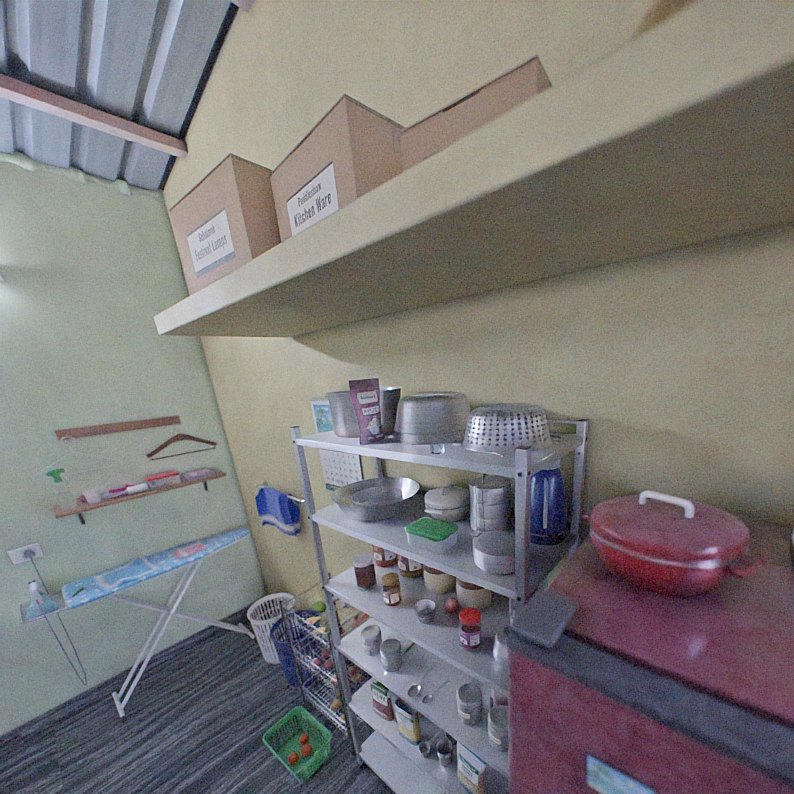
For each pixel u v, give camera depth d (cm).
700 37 29.4
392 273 76.7
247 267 84.0
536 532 99.3
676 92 31.2
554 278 91.5
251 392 222.5
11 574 197.9
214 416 264.2
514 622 46.8
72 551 215.7
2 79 140.9
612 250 71.8
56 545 210.0
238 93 149.3
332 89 118.5
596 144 35.9
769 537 65.1
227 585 290.3
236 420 250.4
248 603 306.3
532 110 38.4
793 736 32.2
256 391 217.7
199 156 182.7
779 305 67.6
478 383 115.0
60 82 148.7
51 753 200.2
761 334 70.2
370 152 79.4
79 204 196.6
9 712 205.4
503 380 109.0
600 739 41.0
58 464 205.6
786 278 66.0
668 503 56.7
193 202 116.9
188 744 199.6
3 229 178.3
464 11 87.2
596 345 89.7
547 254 71.3
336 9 109.1
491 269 79.4
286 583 279.8
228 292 93.4
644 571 49.5
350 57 110.8
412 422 99.7
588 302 88.1
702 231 64.3
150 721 215.1
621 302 83.6
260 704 221.0
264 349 196.8
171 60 148.5
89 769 190.1
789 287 66.1
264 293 85.7
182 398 247.1
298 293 88.3
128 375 223.3
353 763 183.5
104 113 163.3
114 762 192.8
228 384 241.4
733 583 53.2
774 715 34.5
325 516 132.6
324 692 226.1
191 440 255.1
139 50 142.6
